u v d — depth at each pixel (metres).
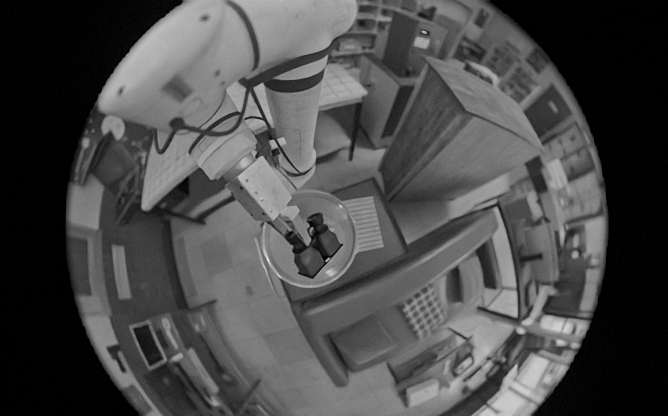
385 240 0.789
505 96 0.445
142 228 1.016
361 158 1.699
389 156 1.299
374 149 1.716
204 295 1.433
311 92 0.194
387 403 1.229
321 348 0.869
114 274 0.469
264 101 0.792
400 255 0.777
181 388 0.496
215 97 0.097
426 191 1.269
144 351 0.383
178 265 1.466
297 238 0.305
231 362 1.100
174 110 0.057
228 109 0.151
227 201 1.610
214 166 0.171
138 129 0.563
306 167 0.517
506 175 1.756
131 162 0.578
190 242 1.527
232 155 0.174
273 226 0.324
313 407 1.218
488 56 1.084
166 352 0.629
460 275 0.999
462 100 0.374
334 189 1.638
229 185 0.221
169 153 0.746
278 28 0.061
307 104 0.219
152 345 0.502
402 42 0.542
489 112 0.378
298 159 0.442
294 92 0.179
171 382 0.448
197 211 1.354
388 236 0.793
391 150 1.232
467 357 0.927
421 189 1.215
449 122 0.512
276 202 0.249
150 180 0.713
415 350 1.372
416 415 1.144
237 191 0.224
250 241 1.545
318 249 0.364
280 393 1.250
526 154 0.500
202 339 1.098
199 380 0.616
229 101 0.153
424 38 0.446
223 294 1.447
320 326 0.712
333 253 0.375
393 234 0.795
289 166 0.501
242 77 0.104
